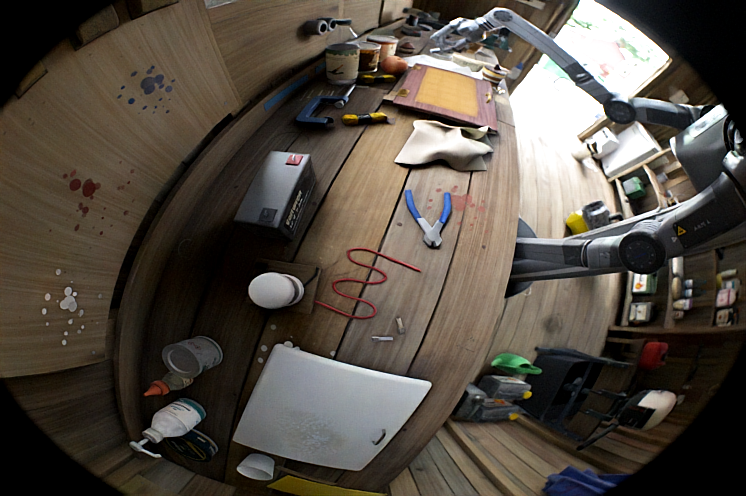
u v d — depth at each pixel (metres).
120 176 0.198
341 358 0.332
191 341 0.279
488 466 0.406
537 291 1.276
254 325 0.337
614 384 0.521
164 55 0.123
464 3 0.643
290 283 0.275
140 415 0.228
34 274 0.090
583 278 1.325
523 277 0.850
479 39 0.336
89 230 0.176
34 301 0.085
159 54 0.115
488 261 0.391
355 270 0.373
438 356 0.340
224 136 0.358
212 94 0.265
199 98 0.247
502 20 0.205
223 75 0.251
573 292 1.289
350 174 0.420
